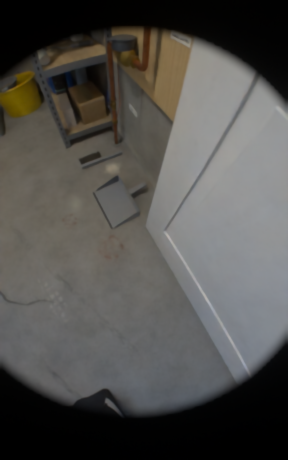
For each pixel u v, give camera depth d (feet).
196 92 0.830
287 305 0.871
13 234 3.098
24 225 3.166
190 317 2.657
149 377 2.332
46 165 3.672
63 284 2.808
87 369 2.356
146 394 2.233
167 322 2.629
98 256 2.988
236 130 0.766
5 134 4.046
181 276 2.531
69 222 3.204
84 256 2.983
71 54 2.463
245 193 0.875
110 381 2.301
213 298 1.839
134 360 2.422
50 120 4.206
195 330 2.585
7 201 3.345
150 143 2.822
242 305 1.347
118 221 3.217
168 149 1.344
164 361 2.419
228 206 1.040
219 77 0.668
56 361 2.378
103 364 2.391
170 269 2.929
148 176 3.536
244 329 1.463
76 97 3.328
